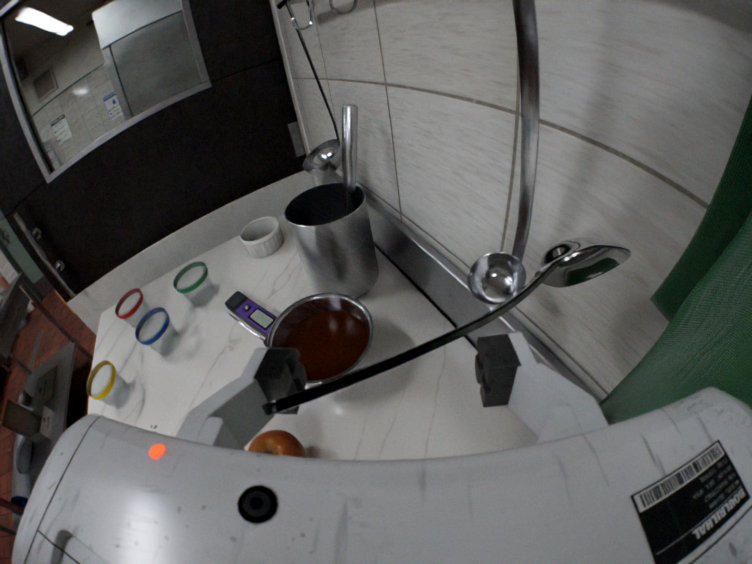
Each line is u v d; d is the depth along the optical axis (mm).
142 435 57
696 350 89
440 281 417
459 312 406
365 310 397
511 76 182
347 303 419
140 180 582
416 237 440
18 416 812
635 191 142
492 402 87
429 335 428
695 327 79
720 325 73
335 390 69
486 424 326
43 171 389
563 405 62
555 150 187
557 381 70
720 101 61
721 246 84
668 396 116
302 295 517
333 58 401
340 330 414
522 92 145
